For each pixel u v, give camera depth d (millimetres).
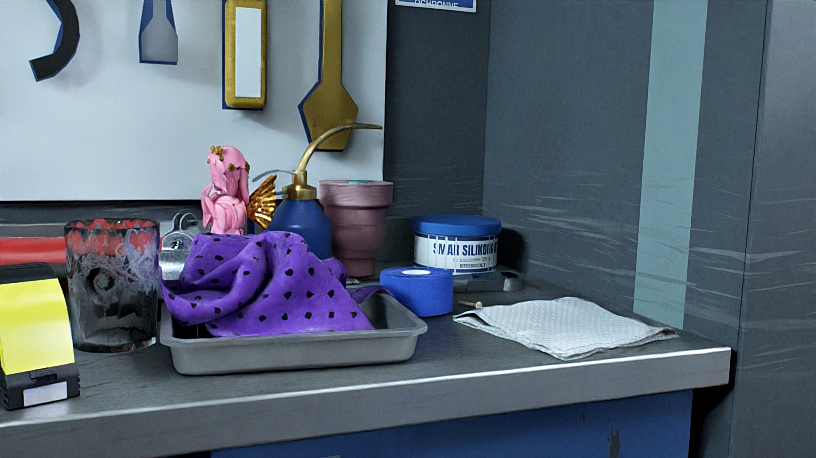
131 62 915
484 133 1118
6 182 882
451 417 583
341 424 549
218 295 661
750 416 699
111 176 923
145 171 937
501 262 1084
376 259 1057
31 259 783
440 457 612
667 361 656
